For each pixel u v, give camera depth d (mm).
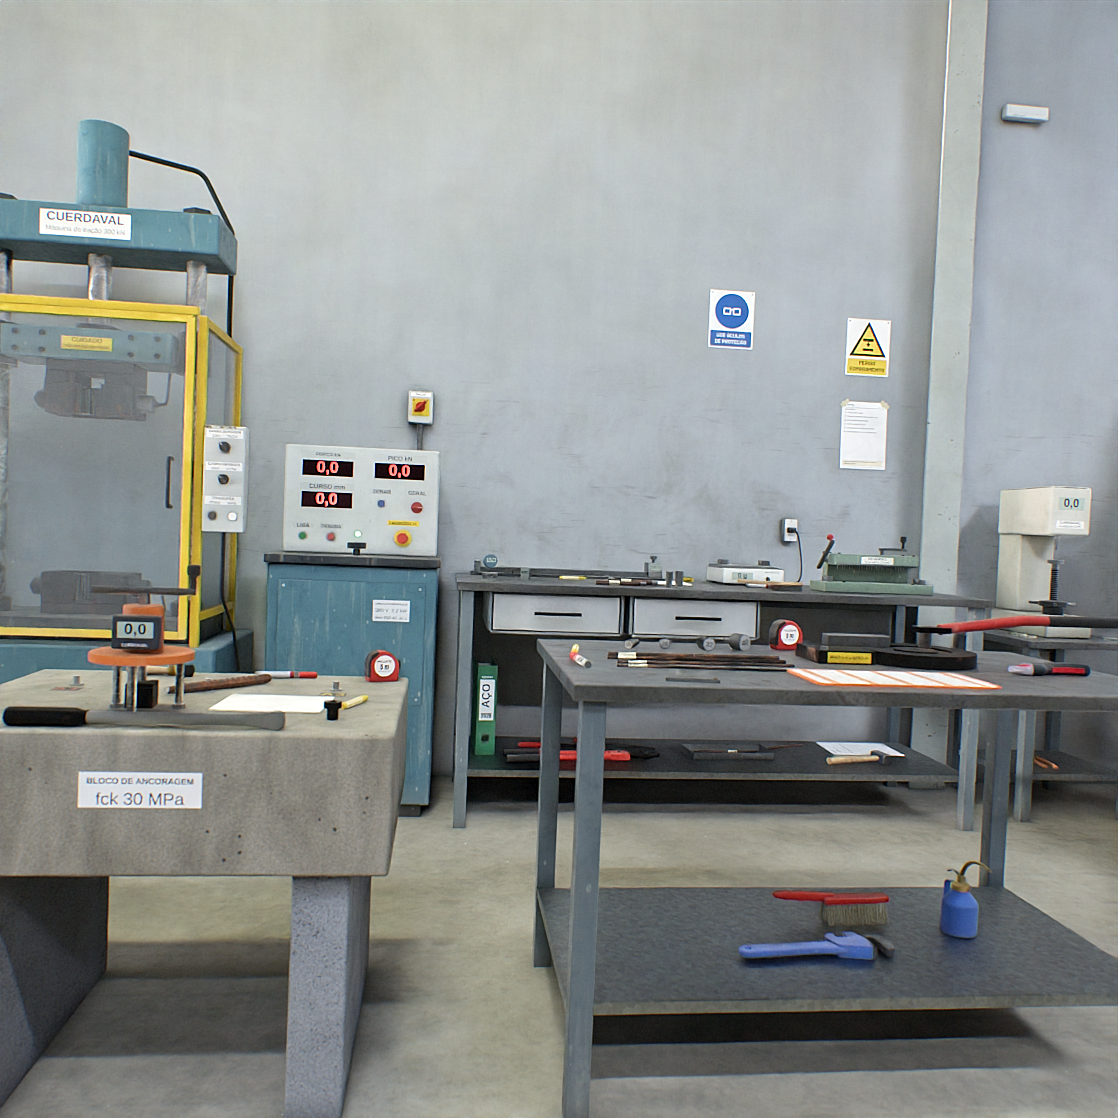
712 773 3545
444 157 4013
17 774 1591
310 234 3962
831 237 4218
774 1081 1884
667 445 4167
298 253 3959
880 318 4257
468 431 4066
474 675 3858
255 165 3927
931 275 4277
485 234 4044
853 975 1918
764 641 4250
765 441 4217
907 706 1746
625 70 4087
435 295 4030
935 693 1752
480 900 2744
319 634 3412
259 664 4001
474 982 2245
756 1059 1962
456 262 4035
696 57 4120
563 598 3420
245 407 3957
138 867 1619
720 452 4195
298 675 2224
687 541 4193
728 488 4205
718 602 3486
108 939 2392
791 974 1912
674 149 4124
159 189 3887
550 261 4080
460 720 3384
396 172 3993
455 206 4026
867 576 3807
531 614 3409
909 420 4290
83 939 2067
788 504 4239
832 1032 2083
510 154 4044
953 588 4205
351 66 3957
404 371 4026
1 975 1678
